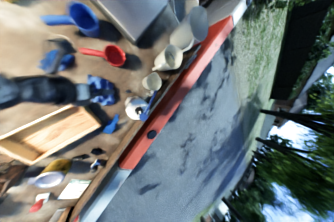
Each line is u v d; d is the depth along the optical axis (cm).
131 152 67.7
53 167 32.9
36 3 22.5
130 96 44.2
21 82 10.1
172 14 45.0
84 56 32.2
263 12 265.5
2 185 26.9
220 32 80.2
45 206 39.0
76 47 30.3
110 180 65.3
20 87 9.8
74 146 39.2
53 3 24.2
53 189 39.0
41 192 36.6
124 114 48.0
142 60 44.5
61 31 27.0
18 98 9.7
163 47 48.2
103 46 34.4
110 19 30.5
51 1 23.9
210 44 78.6
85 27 29.6
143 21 34.5
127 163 67.8
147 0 32.8
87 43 31.5
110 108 43.2
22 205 33.9
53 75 13.7
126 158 67.2
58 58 14.1
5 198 30.3
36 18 23.4
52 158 35.7
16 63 23.9
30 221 37.0
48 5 23.8
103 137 45.4
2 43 21.5
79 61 31.9
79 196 46.9
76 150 40.1
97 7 28.3
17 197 32.3
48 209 40.1
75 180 43.3
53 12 24.8
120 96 44.1
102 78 36.4
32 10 22.5
